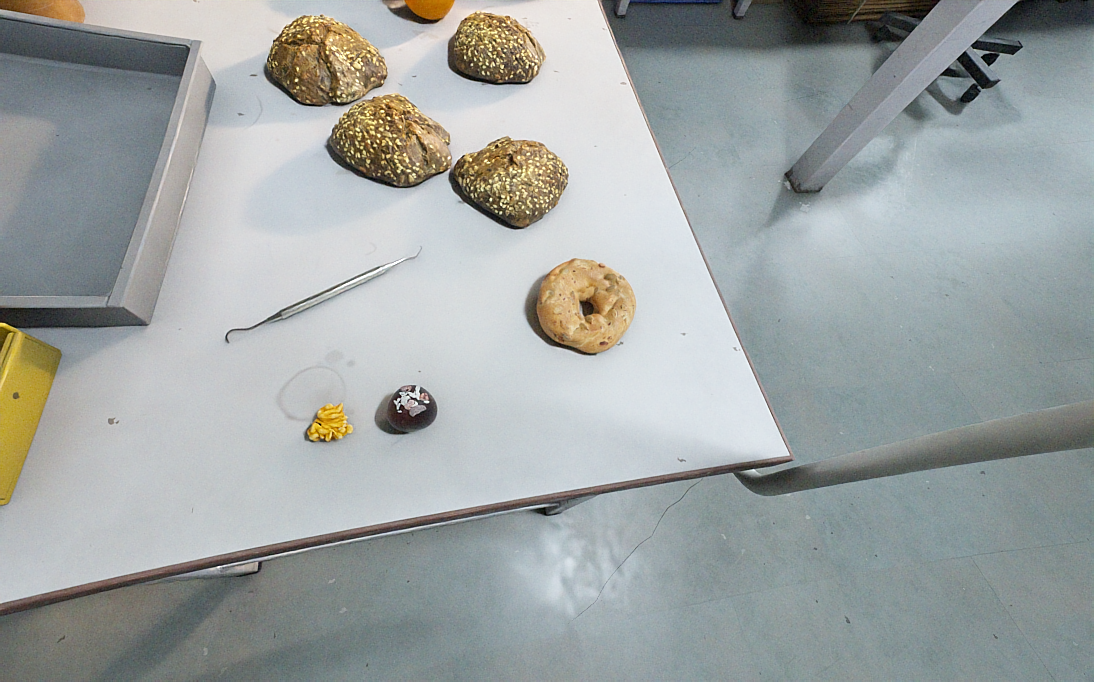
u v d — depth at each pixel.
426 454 0.335
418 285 0.402
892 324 1.443
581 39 0.610
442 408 0.353
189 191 0.416
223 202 0.415
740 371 0.404
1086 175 1.887
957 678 1.017
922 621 1.056
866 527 1.135
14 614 0.869
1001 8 1.186
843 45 2.169
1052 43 2.321
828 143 1.538
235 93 0.479
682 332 0.416
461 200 0.455
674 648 0.961
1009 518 1.196
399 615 0.923
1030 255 1.654
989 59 2.143
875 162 1.807
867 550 1.109
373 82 0.504
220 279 0.380
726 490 1.129
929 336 1.438
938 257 1.604
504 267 0.423
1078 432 0.216
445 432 0.345
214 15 0.527
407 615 0.925
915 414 1.302
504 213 0.434
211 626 0.884
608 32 0.625
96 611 0.879
